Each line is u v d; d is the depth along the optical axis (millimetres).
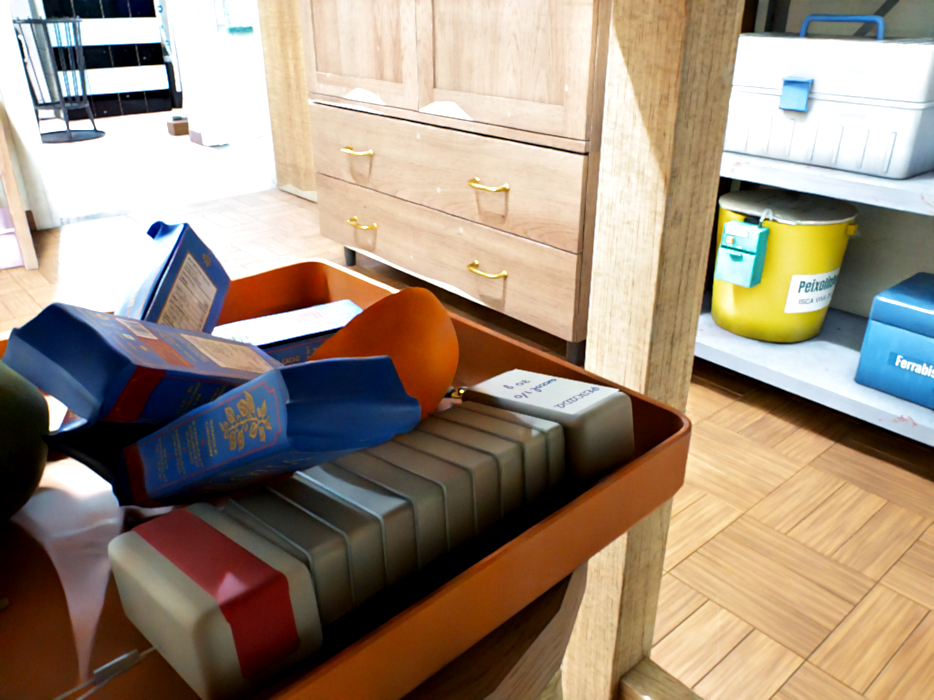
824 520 1198
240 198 3070
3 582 229
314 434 169
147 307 277
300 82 2808
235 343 291
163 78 5194
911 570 1094
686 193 496
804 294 1463
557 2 1364
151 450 225
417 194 1841
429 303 264
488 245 1693
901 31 1435
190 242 308
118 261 2357
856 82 1209
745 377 1640
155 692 193
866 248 1599
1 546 244
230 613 163
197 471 204
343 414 173
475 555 240
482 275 1676
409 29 1686
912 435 1247
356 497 210
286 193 3144
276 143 3090
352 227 2118
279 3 2761
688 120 470
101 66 4919
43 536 249
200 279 309
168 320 283
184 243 304
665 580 1077
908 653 957
